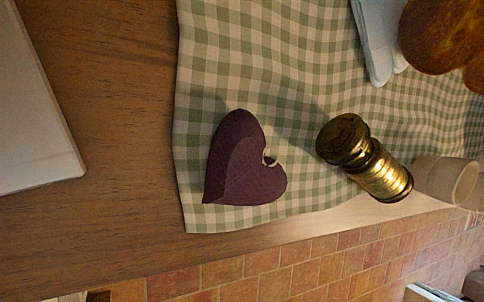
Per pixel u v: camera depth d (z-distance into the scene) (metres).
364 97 0.267
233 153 0.168
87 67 0.142
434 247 2.629
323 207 0.270
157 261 0.188
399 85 0.294
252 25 0.185
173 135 0.171
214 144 0.170
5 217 0.137
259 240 0.236
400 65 0.266
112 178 0.160
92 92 0.145
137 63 0.154
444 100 0.357
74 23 0.135
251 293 1.413
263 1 0.186
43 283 0.153
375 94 0.275
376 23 0.231
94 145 0.152
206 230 0.201
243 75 0.188
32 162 0.125
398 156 0.326
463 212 2.845
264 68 0.194
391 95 0.291
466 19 0.205
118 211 0.167
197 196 0.192
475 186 0.351
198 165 0.186
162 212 0.182
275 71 0.200
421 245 2.452
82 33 0.137
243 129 0.169
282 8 0.195
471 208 0.362
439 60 0.230
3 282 0.143
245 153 0.172
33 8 0.126
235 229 0.217
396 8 0.240
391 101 0.293
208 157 0.173
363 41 0.236
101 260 0.168
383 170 0.230
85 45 0.139
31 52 0.119
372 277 2.088
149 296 1.100
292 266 1.545
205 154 0.188
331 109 0.246
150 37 0.154
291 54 0.208
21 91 0.118
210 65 0.175
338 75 0.241
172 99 0.169
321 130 0.236
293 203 0.245
